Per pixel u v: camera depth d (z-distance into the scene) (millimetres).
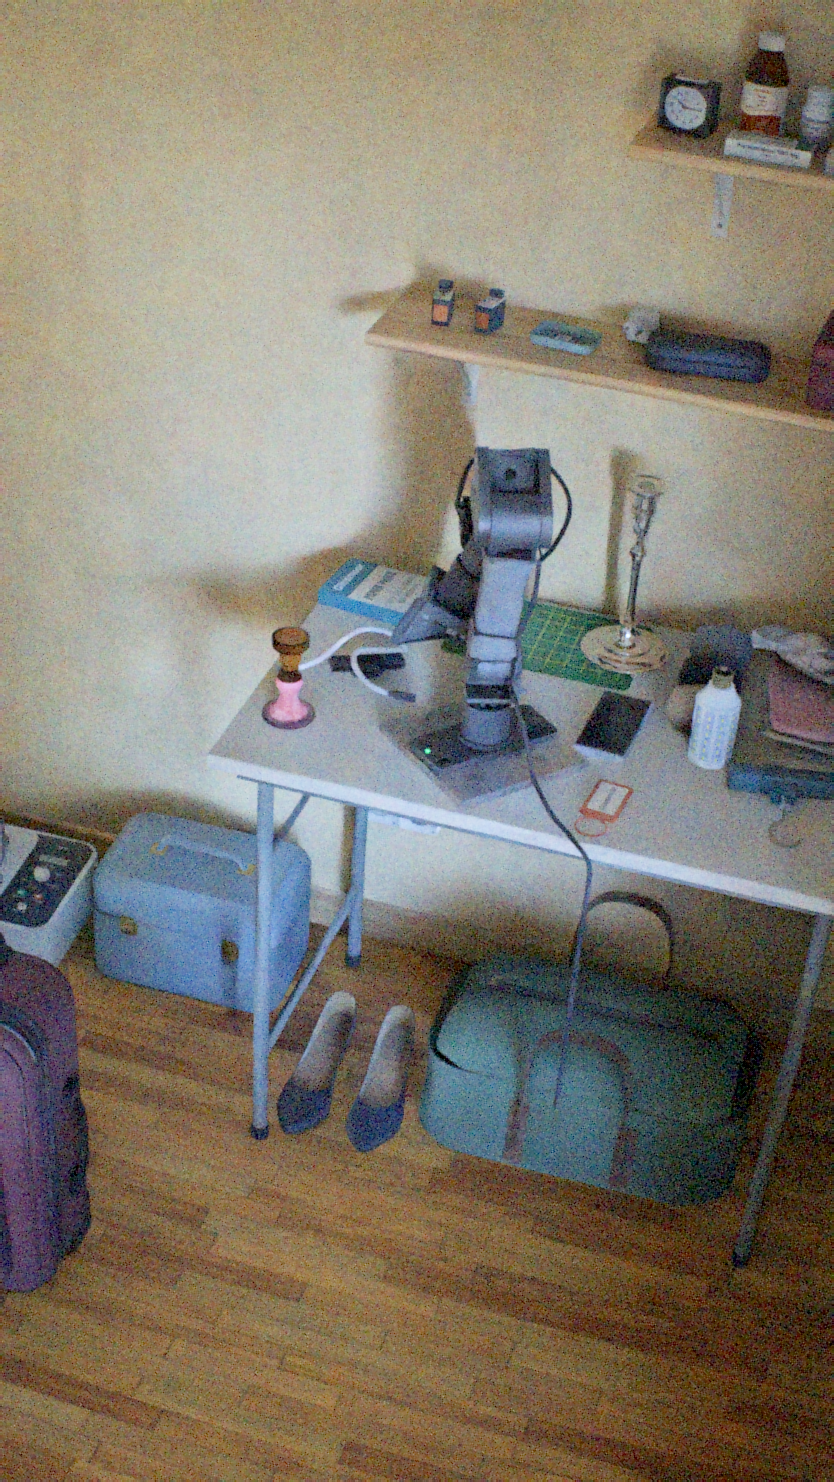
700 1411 2570
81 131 2765
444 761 2520
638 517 2654
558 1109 2843
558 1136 2869
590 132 2536
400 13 2530
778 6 2369
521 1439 2522
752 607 2827
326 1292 2720
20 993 2439
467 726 2536
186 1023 3168
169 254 2827
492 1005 2882
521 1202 2882
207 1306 2686
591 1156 2870
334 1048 3097
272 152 2693
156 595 3152
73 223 2848
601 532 2842
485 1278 2756
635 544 2687
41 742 3392
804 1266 2794
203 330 2875
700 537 2796
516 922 3265
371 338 2590
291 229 2746
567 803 2491
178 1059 3097
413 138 2618
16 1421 2497
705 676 2682
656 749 2602
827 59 2384
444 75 2557
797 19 2370
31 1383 2552
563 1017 2866
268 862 2673
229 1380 2581
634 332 2586
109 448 3034
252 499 3001
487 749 2536
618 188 2565
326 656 2698
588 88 2505
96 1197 2843
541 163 2581
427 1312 2699
